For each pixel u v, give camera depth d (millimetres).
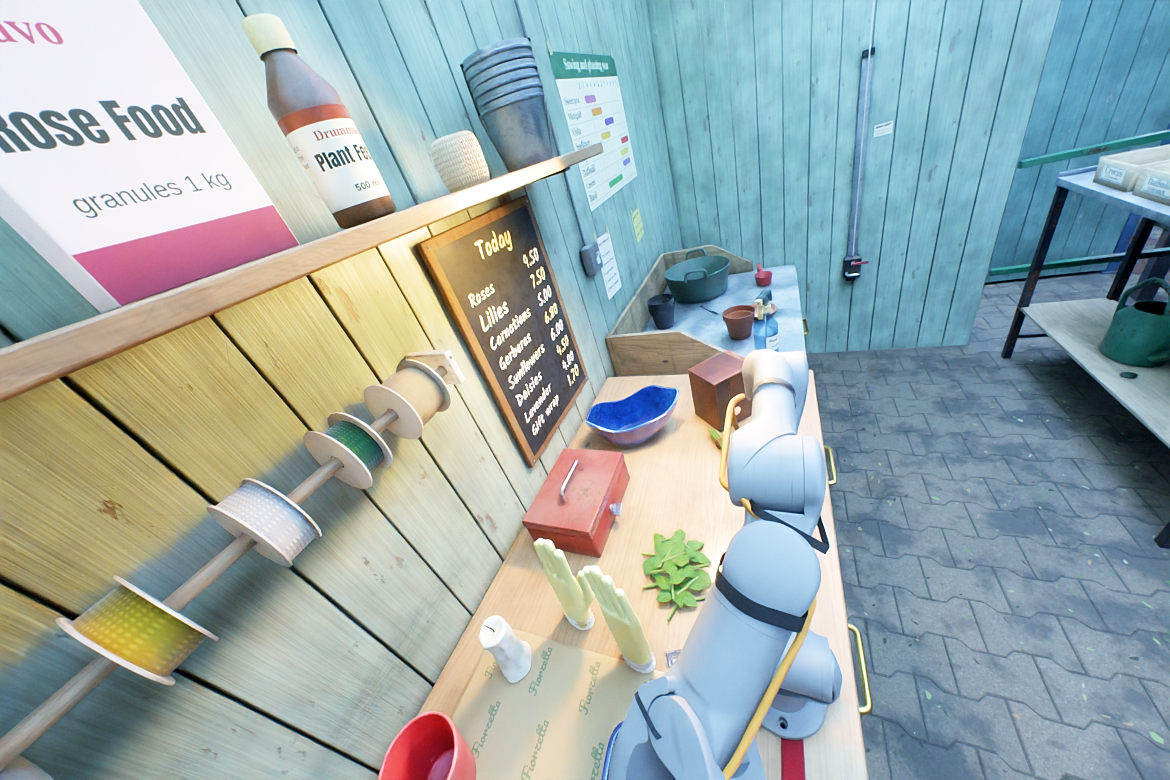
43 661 315
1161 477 1389
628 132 1586
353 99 556
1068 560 1269
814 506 294
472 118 773
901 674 1158
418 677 636
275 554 377
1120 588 1176
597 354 1281
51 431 321
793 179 2043
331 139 396
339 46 543
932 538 1442
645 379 1258
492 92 666
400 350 616
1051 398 1785
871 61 1683
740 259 1838
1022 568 1287
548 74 1036
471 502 750
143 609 295
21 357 195
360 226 357
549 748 540
